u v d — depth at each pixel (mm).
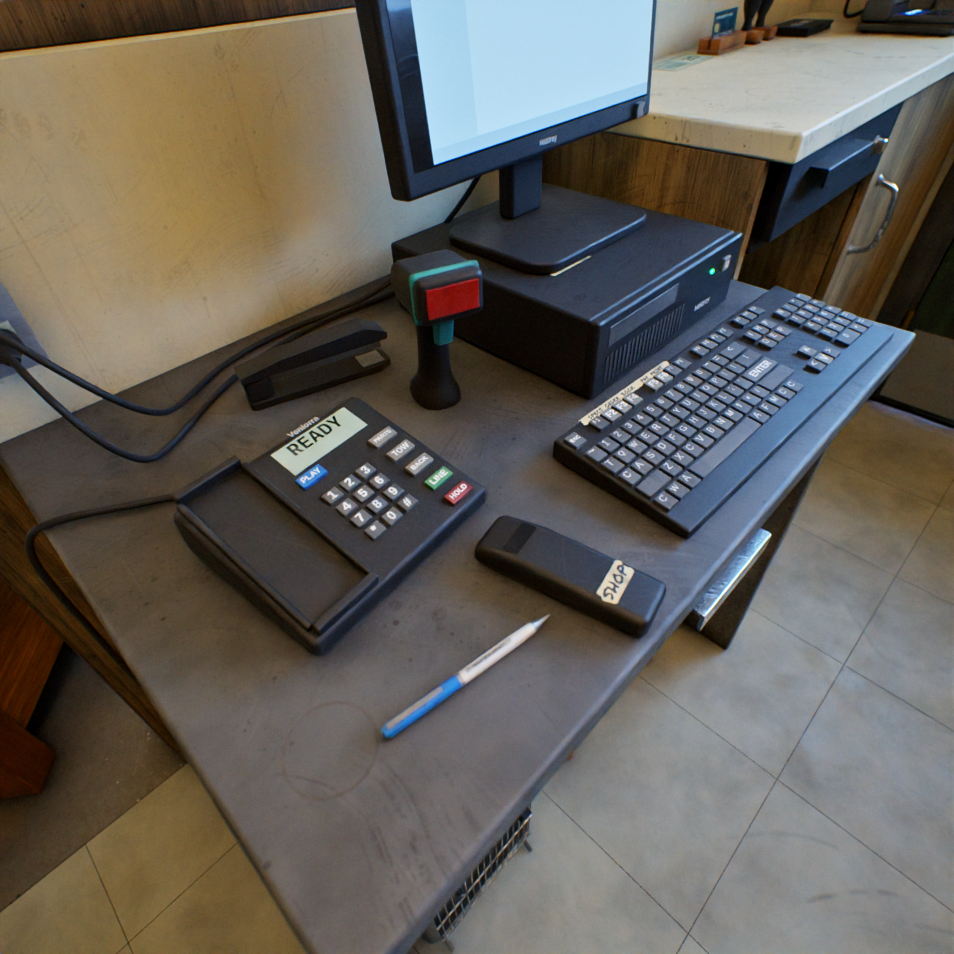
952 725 1095
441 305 509
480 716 390
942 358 1620
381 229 855
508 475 557
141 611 463
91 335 649
